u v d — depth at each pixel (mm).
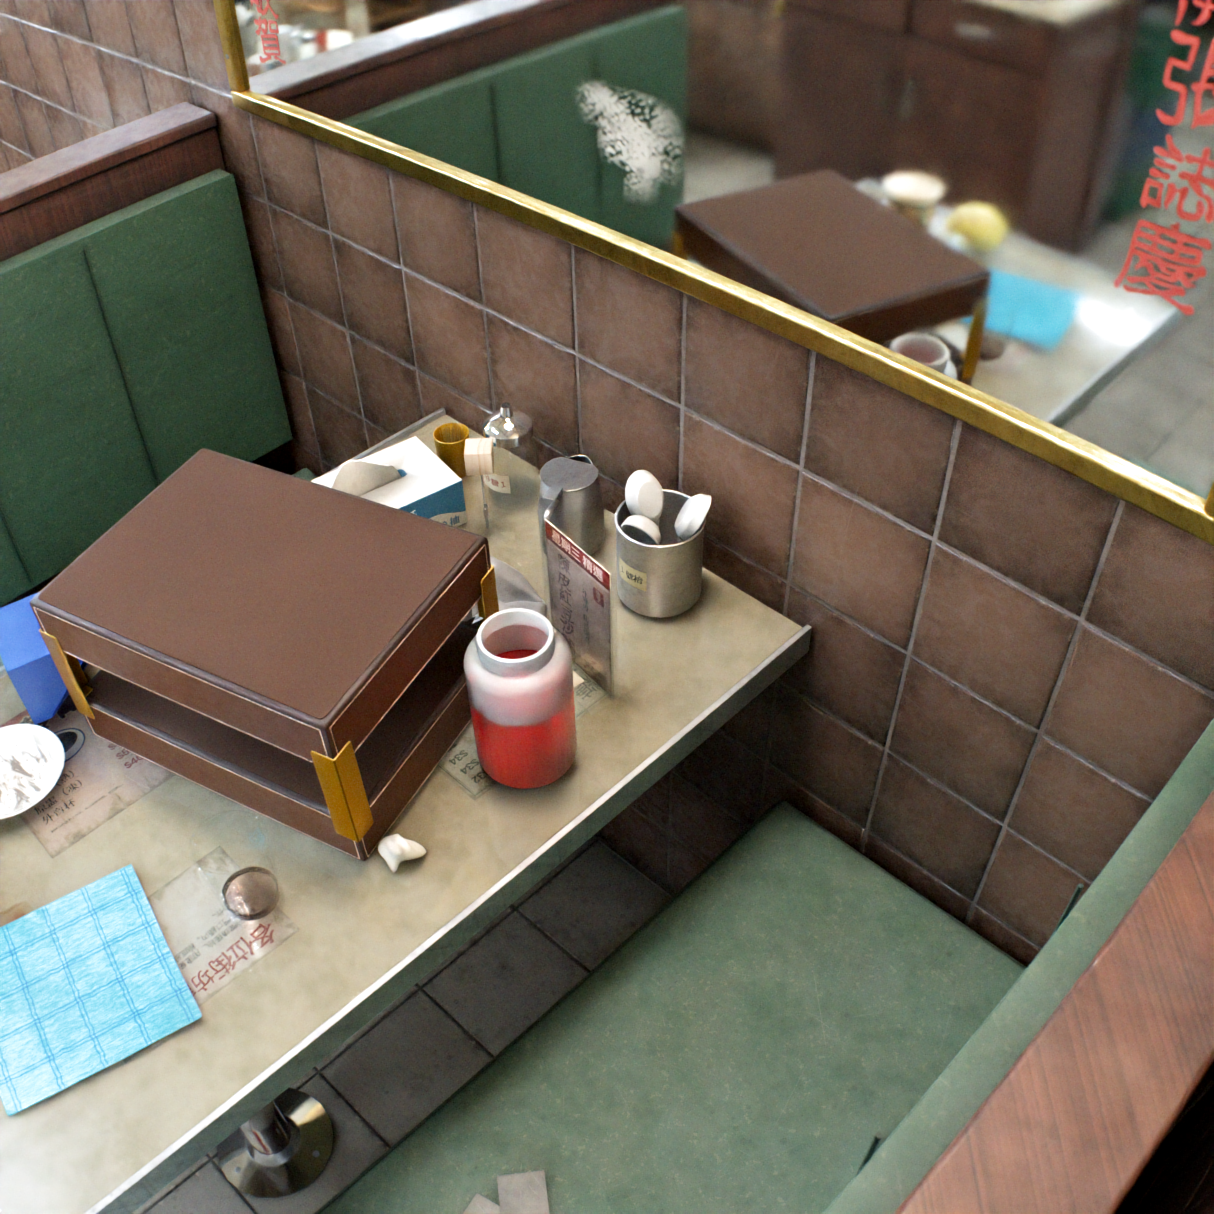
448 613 1092
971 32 783
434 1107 1674
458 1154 1187
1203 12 662
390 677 1029
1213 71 679
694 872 1812
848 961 1335
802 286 1029
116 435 1717
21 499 1648
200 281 1692
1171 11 677
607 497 1441
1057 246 831
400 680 1048
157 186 1605
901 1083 1228
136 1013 982
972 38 785
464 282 1410
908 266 937
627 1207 1145
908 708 1252
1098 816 1129
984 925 1357
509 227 1293
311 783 1081
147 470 1791
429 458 1413
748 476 1238
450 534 1117
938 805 1302
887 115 871
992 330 913
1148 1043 622
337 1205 1149
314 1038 967
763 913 1384
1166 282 784
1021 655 1094
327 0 1273
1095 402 880
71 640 1079
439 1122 1212
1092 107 752
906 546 1128
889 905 1385
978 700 1169
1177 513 866
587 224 1181
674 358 1220
